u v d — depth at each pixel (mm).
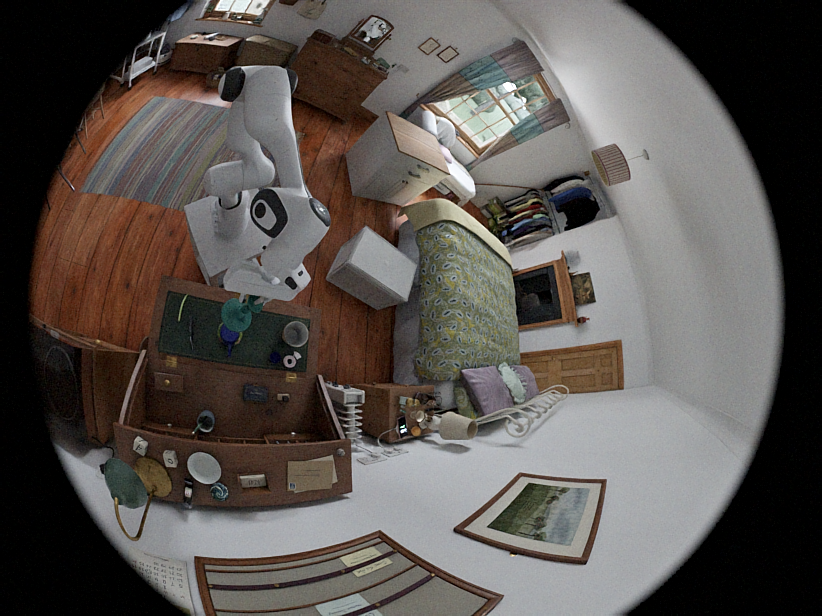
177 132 903
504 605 132
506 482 729
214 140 1203
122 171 556
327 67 1433
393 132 1671
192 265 1132
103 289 565
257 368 781
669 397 1070
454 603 164
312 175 1921
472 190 3325
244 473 444
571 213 3263
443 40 1348
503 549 330
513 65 1475
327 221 421
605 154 925
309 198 393
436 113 2576
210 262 704
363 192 2218
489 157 3132
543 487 608
